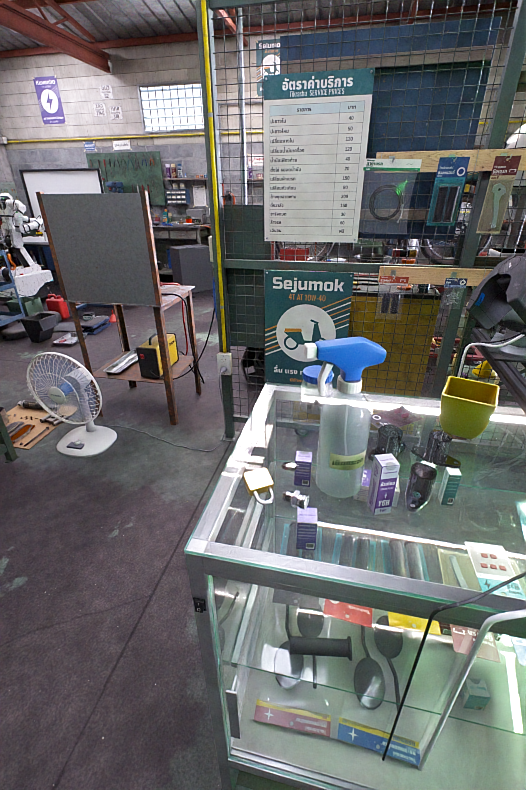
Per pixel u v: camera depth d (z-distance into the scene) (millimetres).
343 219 1647
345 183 1584
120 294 2118
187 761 1030
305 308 1868
